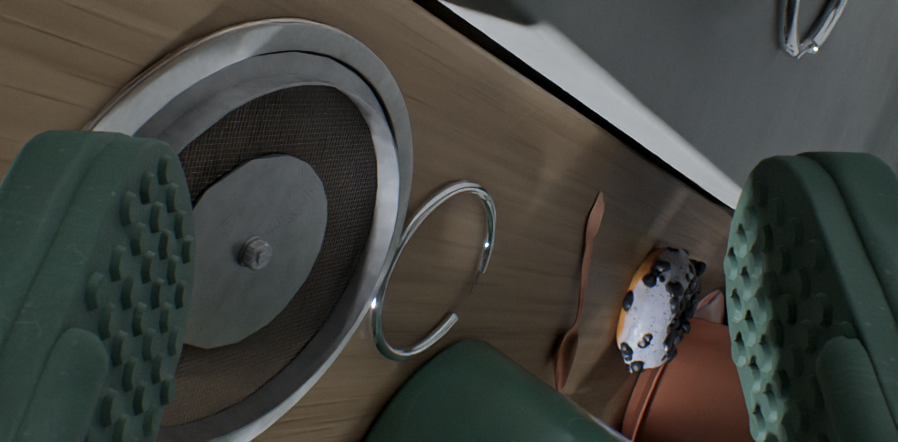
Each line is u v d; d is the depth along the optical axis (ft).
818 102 0.939
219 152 0.705
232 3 0.666
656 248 1.849
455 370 1.106
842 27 0.914
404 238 0.958
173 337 0.282
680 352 2.068
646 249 1.790
